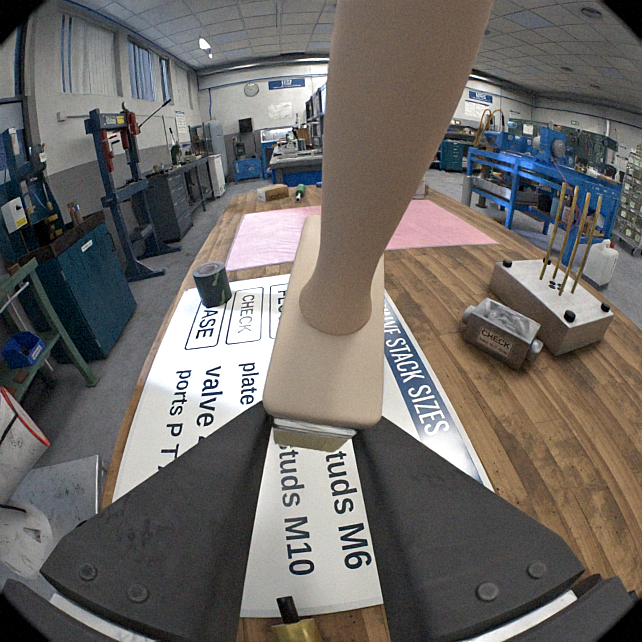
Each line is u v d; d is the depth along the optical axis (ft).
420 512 0.183
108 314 5.350
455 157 21.515
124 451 0.692
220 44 11.590
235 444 0.285
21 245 3.824
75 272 4.241
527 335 0.821
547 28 5.535
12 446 0.633
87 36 4.019
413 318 1.151
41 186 4.231
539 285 1.040
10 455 0.610
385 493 0.214
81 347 4.866
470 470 0.616
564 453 0.588
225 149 20.593
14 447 0.643
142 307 6.797
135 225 9.740
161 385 0.914
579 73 8.940
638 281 6.630
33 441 0.744
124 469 0.642
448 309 1.186
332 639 0.329
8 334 3.534
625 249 9.205
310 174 6.381
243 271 1.589
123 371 4.890
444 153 21.634
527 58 10.510
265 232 2.088
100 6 3.326
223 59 14.763
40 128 3.746
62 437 3.505
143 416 0.803
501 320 0.895
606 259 5.499
